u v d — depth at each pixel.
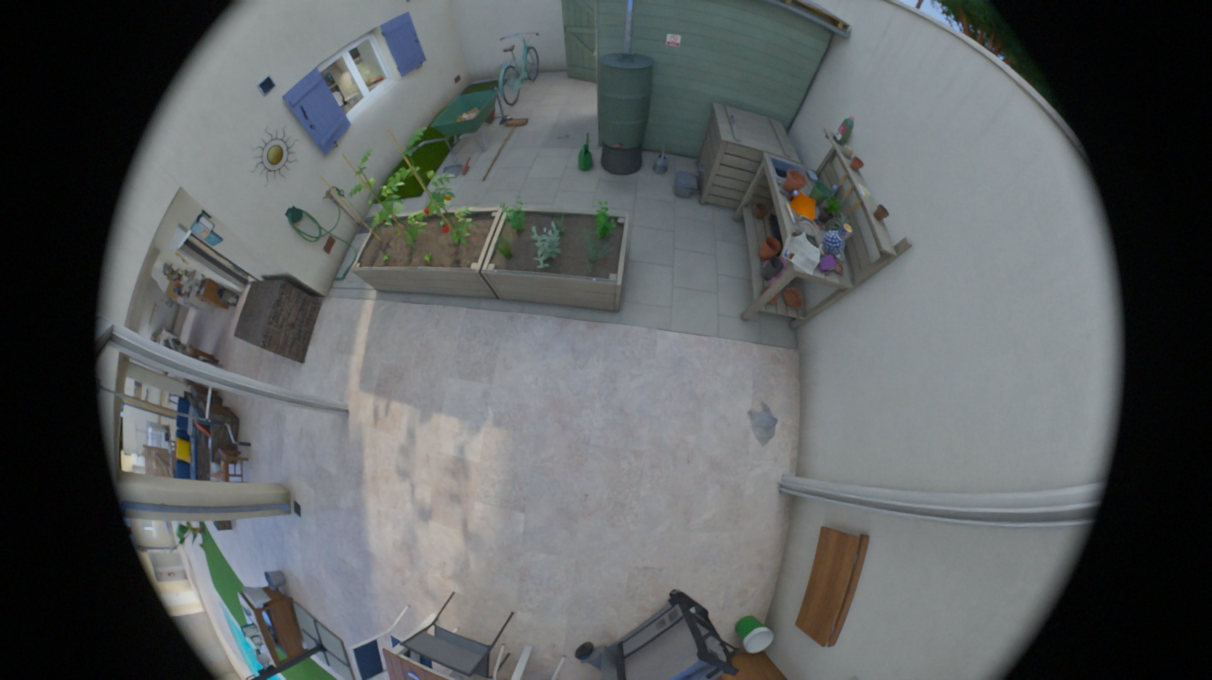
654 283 2.394
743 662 1.250
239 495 0.964
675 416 2.092
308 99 1.072
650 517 1.881
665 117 2.421
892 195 1.069
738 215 2.534
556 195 2.676
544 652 1.496
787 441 2.029
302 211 1.666
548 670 1.428
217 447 1.302
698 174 2.811
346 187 2.230
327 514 1.708
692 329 2.284
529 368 2.181
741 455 2.006
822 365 1.876
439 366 2.172
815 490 1.448
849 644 0.685
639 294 2.363
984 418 0.492
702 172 2.631
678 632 1.230
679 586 1.711
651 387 2.152
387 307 2.324
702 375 2.180
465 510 1.857
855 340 1.519
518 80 3.011
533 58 3.425
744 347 2.247
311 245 1.976
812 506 1.625
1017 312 0.337
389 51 1.707
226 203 0.719
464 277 1.995
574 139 2.965
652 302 2.344
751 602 1.633
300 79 0.832
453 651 0.976
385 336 2.241
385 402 2.071
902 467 0.941
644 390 2.145
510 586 1.689
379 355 2.189
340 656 1.035
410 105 2.667
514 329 2.267
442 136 3.059
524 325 2.278
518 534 1.824
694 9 1.199
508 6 2.295
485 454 1.990
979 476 0.443
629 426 2.070
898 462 0.980
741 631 1.442
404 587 1.590
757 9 1.029
